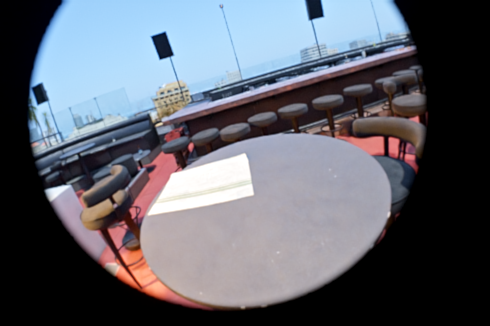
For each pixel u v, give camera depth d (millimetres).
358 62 2932
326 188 470
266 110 2970
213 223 470
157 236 467
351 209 371
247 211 481
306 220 389
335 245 302
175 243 427
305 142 792
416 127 617
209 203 562
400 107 1376
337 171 525
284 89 2648
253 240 380
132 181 2824
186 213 543
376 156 857
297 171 597
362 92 2310
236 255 352
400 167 695
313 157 650
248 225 430
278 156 742
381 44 5211
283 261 308
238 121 2978
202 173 783
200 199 597
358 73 2943
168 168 3636
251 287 272
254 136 3035
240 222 447
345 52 5206
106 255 1558
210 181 699
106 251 1624
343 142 682
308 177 546
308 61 5202
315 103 2370
